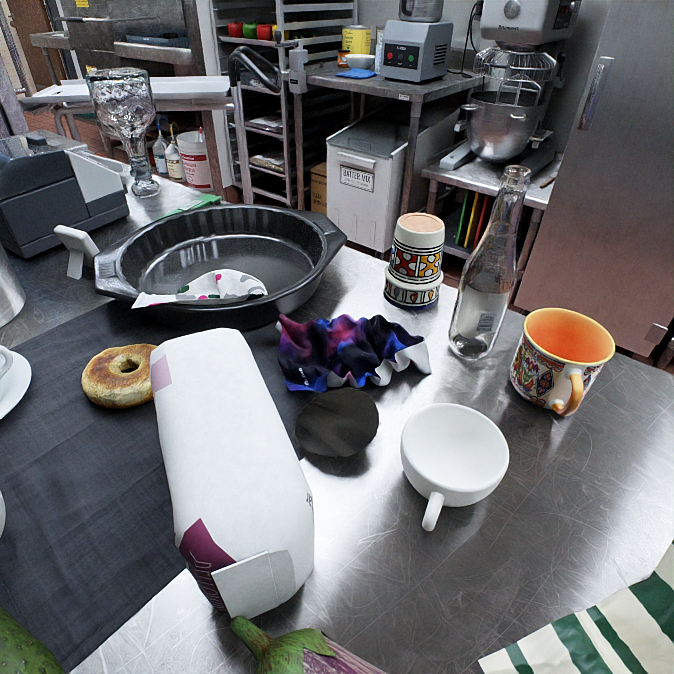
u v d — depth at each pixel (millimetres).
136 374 463
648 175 1374
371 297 635
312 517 284
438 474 404
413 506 387
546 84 1894
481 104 1784
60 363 517
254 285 566
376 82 1940
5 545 349
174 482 270
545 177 1975
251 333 566
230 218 746
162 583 332
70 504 380
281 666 250
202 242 739
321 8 2228
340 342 519
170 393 323
